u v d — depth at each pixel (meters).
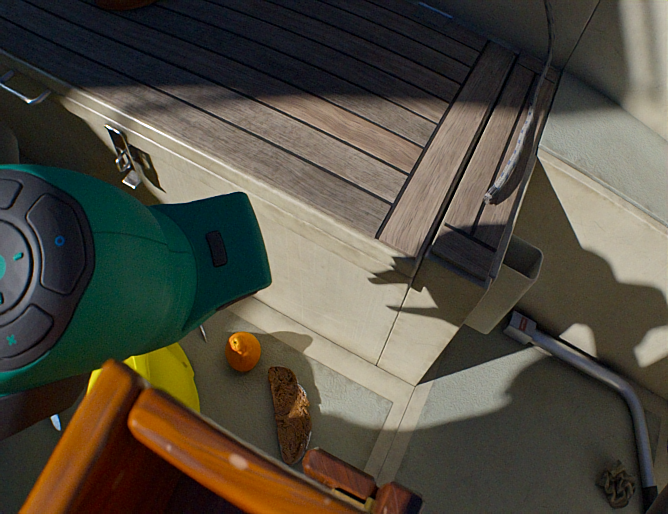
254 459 0.073
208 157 0.535
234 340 0.779
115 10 0.604
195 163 0.561
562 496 0.871
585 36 0.711
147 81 0.555
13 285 0.120
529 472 0.879
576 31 0.712
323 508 0.071
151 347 0.238
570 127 0.701
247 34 0.633
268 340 0.873
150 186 0.713
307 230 0.571
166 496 0.106
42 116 0.686
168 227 0.238
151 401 0.071
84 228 0.137
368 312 0.727
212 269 0.268
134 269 0.166
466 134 0.634
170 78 0.566
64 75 0.530
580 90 0.756
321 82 0.617
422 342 0.730
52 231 0.127
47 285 0.125
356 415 0.853
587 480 0.896
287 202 0.539
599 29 0.690
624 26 0.664
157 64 0.572
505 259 0.743
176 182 0.660
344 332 0.838
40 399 0.165
